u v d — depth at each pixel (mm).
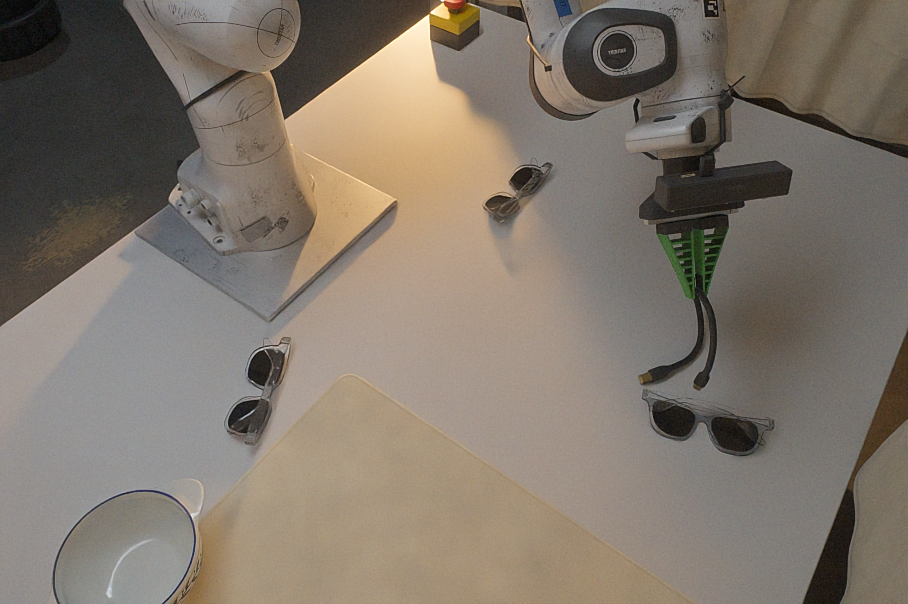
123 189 2251
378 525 725
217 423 806
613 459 772
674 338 872
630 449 779
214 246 954
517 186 1045
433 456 773
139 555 703
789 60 1116
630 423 799
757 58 1121
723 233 745
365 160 1090
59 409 820
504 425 799
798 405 811
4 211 2193
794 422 798
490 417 806
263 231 940
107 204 2208
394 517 730
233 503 742
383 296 920
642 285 926
